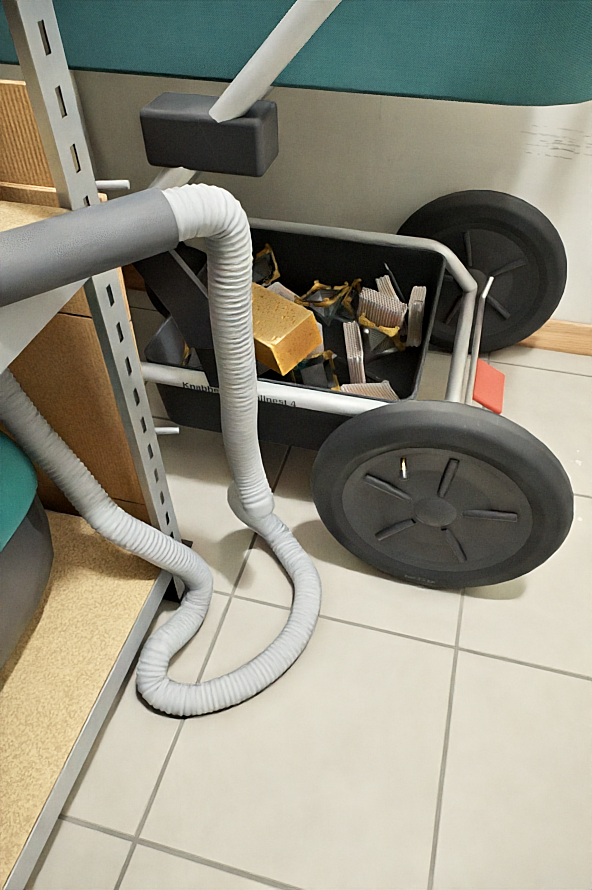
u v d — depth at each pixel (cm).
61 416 75.2
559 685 78.9
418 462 73.0
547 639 83.0
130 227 42.9
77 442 77.6
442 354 124.4
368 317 103.9
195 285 69.5
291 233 108.6
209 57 57.7
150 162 58.2
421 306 99.4
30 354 69.8
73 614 74.8
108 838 67.8
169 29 56.8
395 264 107.2
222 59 57.5
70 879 65.3
